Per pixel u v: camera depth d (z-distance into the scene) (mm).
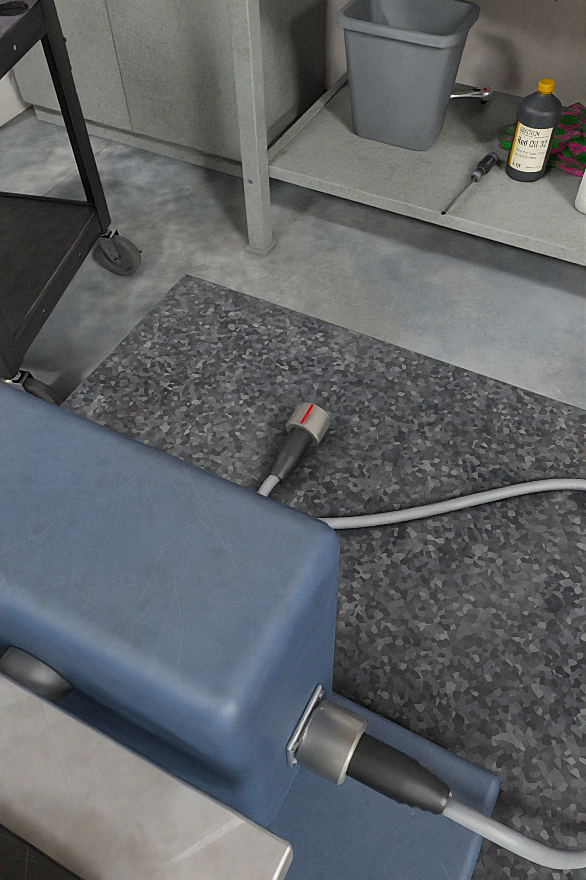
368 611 372
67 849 176
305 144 1883
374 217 2081
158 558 191
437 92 1709
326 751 236
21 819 180
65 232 1741
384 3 1778
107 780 185
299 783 290
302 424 423
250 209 1889
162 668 173
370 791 288
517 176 1748
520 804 315
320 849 275
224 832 177
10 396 228
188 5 1843
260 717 183
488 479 422
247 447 440
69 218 1776
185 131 2147
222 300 523
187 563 190
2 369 1492
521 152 1701
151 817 180
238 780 209
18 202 1822
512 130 1887
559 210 1685
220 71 1940
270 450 438
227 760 192
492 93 2030
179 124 2138
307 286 1899
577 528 400
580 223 1652
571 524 402
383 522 400
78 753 189
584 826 310
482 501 407
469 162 1816
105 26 2011
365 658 357
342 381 472
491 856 303
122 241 1848
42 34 1419
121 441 216
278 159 1841
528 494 415
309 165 1821
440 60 1637
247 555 191
